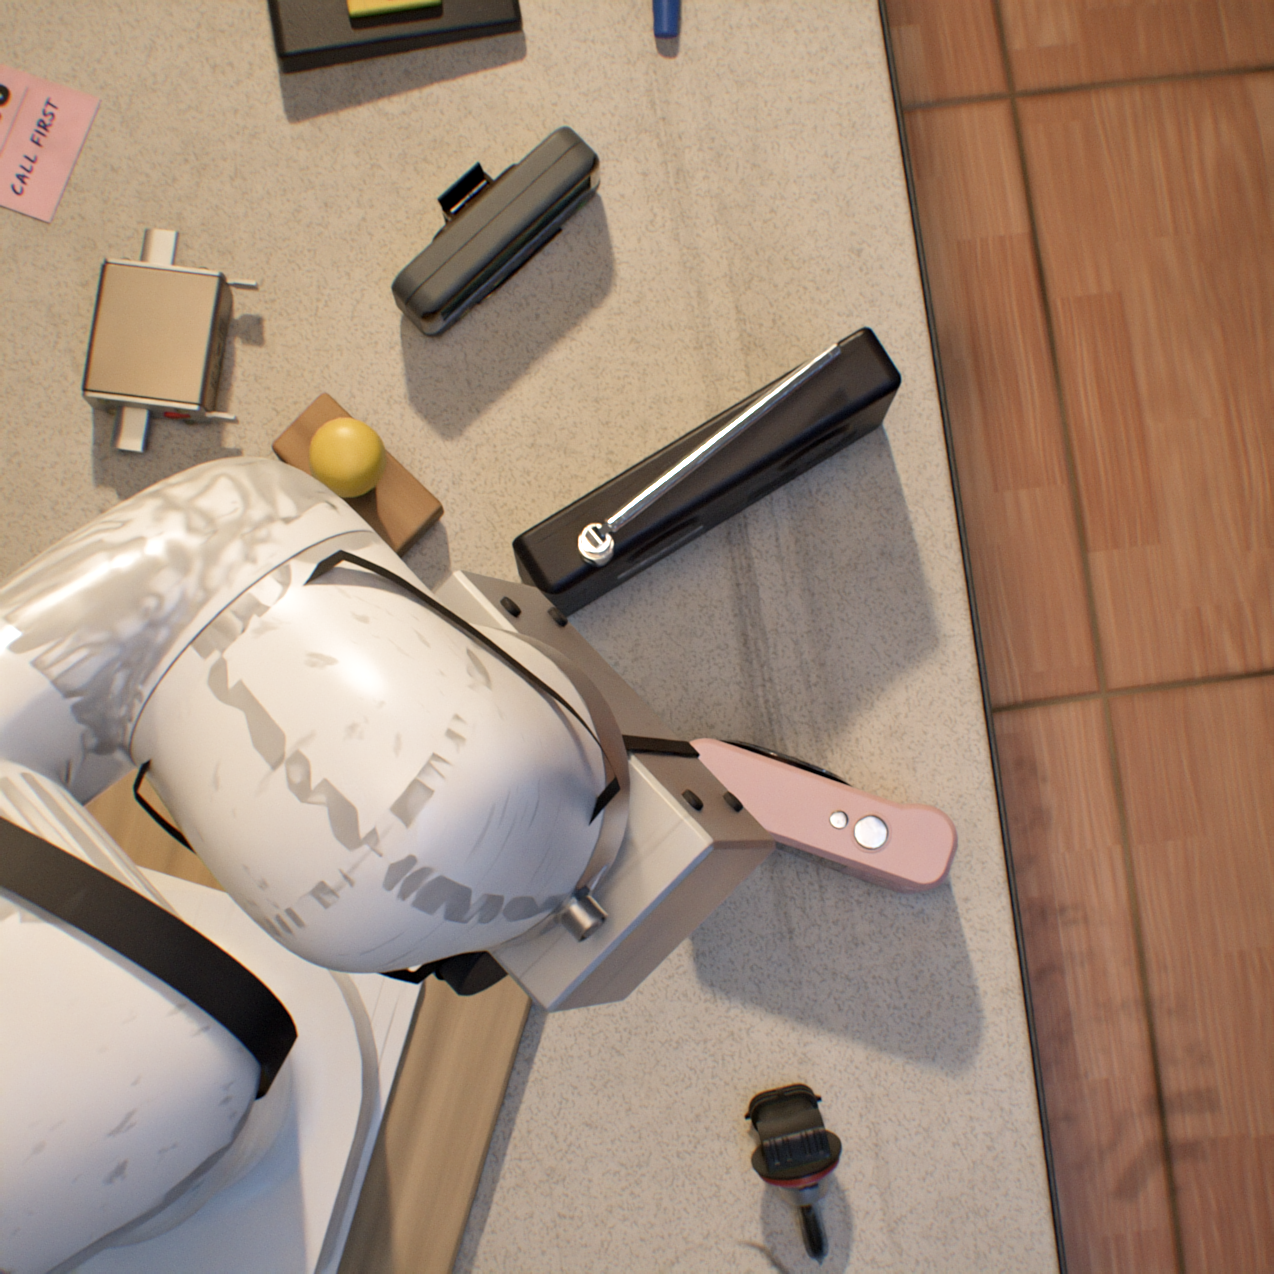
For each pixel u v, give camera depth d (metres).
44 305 1.142
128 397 1.109
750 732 1.130
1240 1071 2.015
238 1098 0.655
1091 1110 2.011
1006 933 1.124
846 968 1.122
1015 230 2.066
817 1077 1.118
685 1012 1.120
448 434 1.139
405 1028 1.098
